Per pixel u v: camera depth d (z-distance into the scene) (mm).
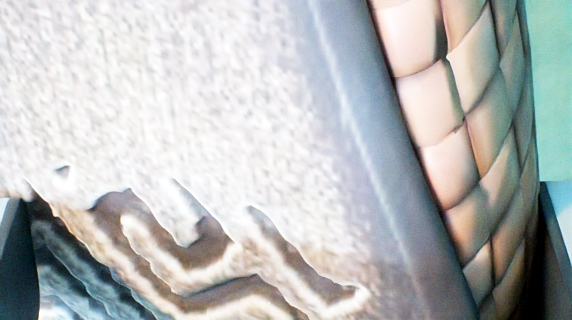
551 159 287
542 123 280
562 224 184
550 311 184
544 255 187
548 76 273
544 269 187
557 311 179
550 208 188
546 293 186
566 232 183
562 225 184
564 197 190
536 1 260
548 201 189
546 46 268
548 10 262
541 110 278
